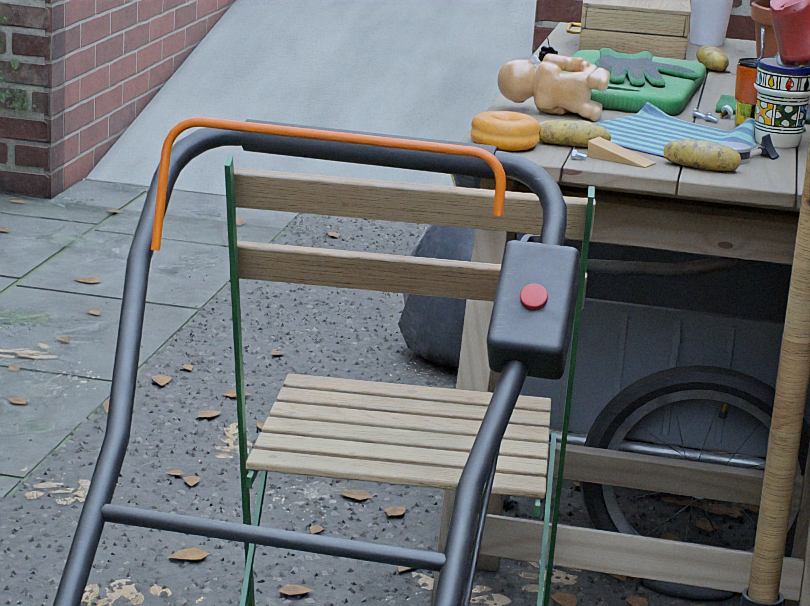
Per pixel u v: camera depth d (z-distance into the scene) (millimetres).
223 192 5073
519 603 2856
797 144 2596
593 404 2933
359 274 2022
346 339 3991
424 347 3798
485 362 2528
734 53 3319
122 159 5243
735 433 2900
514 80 2671
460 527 1508
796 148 2656
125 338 1630
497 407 1562
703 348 2867
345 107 5595
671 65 2918
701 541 3118
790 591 2467
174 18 5744
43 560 2891
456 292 2023
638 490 3308
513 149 2448
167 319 4032
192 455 3324
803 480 2739
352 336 4013
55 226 4665
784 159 2517
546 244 1617
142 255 1675
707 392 2816
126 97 5395
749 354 2854
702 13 3358
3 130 4869
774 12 2545
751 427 2891
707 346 2864
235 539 1531
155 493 3157
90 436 3382
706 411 2898
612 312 2878
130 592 2806
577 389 2931
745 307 3175
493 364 1600
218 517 3084
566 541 2518
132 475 3226
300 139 1722
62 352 3789
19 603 2748
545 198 1670
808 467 2714
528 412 2343
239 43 6029
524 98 2691
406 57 5954
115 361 1623
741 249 2463
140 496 3144
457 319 3740
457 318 3739
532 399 2389
